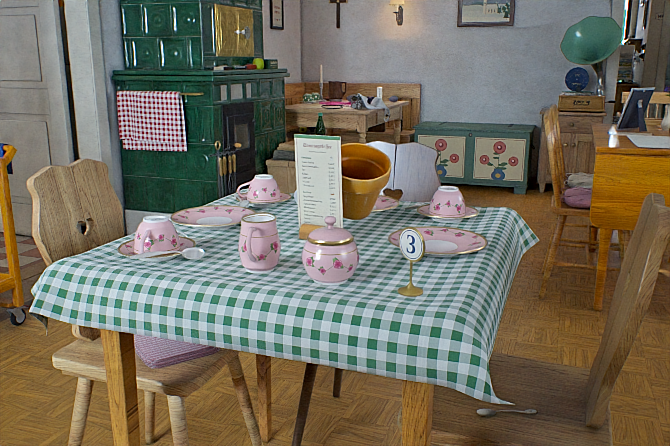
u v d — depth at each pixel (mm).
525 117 5833
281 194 1707
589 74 5566
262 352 1001
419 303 978
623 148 2682
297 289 1030
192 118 3721
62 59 3720
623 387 2241
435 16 5901
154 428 1905
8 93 3925
